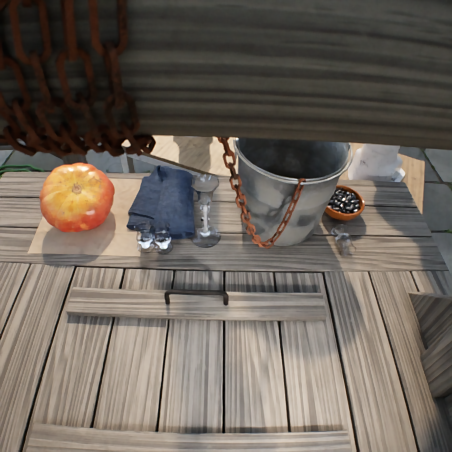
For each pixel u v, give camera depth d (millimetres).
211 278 800
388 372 658
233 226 914
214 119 186
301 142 901
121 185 1005
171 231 861
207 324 720
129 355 665
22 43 146
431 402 614
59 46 147
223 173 1182
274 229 823
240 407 608
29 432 551
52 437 535
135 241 864
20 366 632
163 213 888
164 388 625
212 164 1213
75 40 135
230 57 153
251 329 716
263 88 165
